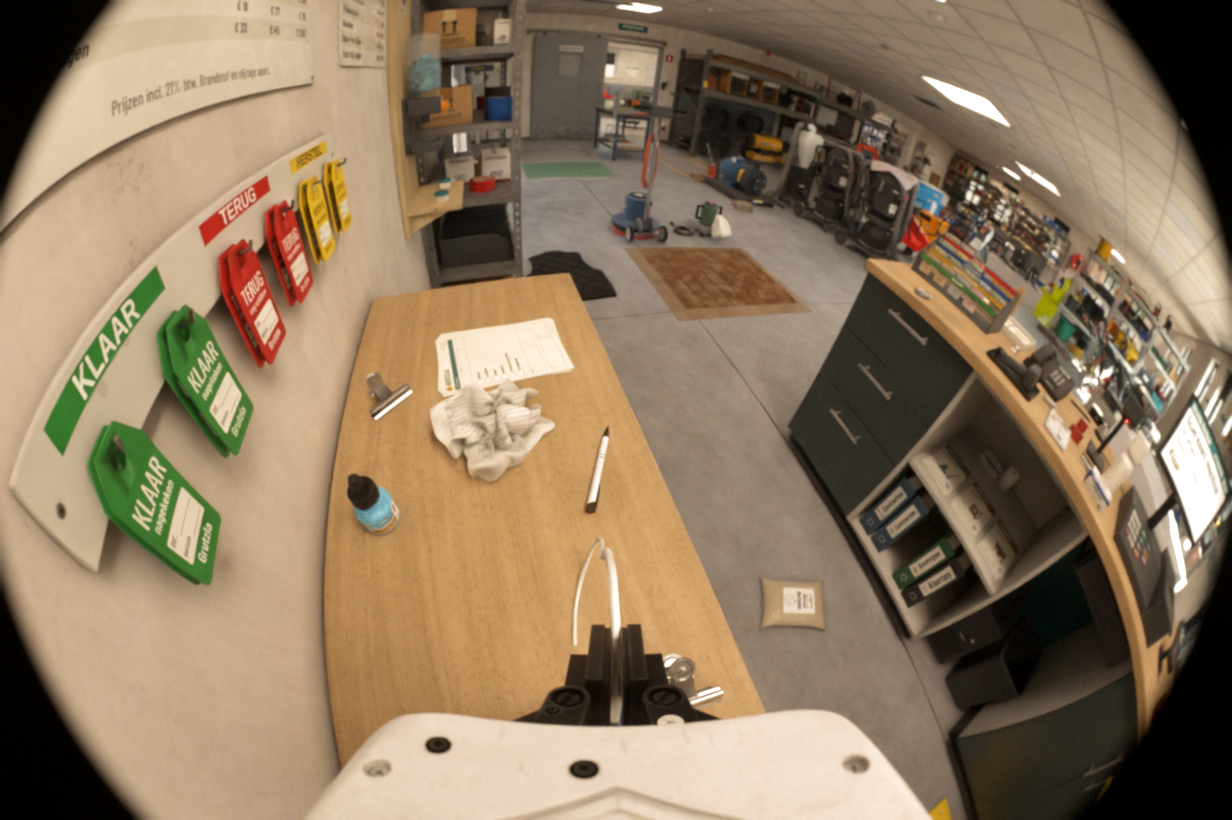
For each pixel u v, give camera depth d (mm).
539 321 712
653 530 448
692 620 372
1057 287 3631
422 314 710
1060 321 3691
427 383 582
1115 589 249
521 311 735
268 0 147
